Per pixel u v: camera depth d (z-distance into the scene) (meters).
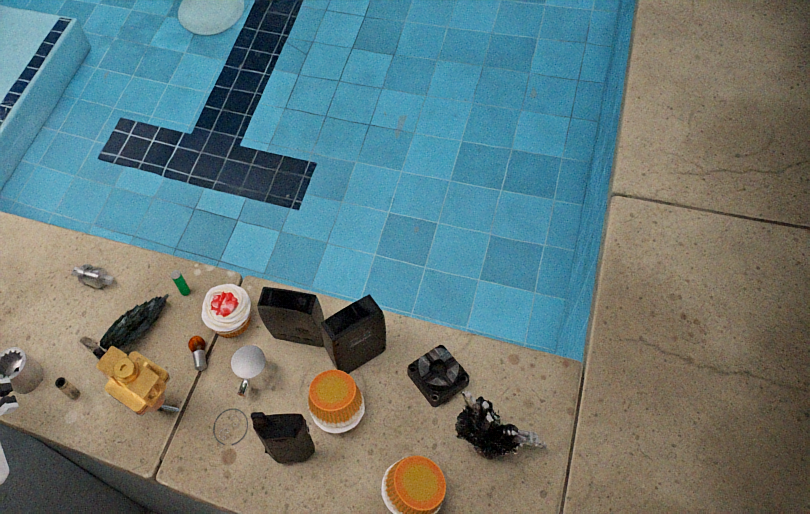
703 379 0.755
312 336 0.825
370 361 0.836
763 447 0.708
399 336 0.848
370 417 0.798
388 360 0.833
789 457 0.700
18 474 1.130
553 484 0.723
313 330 0.804
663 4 1.086
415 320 0.857
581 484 0.718
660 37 1.048
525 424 0.763
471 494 0.732
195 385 0.865
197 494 0.785
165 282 0.954
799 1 1.039
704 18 1.054
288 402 0.825
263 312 0.796
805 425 0.714
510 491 0.727
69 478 1.280
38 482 1.189
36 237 1.041
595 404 0.762
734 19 1.042
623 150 0.944
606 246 0.870
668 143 0.938
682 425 0.733
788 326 0.772
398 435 0.781
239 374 0.806
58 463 1.235
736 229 0.849
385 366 0.829
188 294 0.936
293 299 0.776
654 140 0.944
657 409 0.747
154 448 0.822
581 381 0.784
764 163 0.894
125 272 0.976
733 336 0.776
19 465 1.127
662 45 1.038
